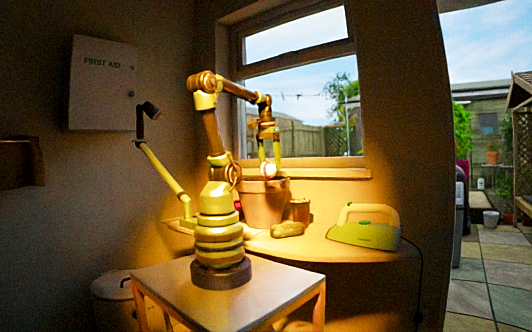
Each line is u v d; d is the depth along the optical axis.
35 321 1.045
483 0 1.664
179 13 1.762
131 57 1.352
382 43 1.079
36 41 1.085
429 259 0.987
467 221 3.221
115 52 1.280
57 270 1.152
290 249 0.928
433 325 0.959
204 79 0.703
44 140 1.140
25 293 1.026
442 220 0.958
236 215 0.756
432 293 0.971
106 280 1.181
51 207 1.157
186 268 0.842
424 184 1.004
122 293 1.079
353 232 0.910
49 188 1.154
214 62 1.721
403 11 1.007
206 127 0.749
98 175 1.358
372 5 1.089
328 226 1.194
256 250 0.990
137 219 1.527
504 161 6.347
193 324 0.551
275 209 1.183
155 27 1.621
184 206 0.816
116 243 1.416
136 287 0.788
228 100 1.802
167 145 1.702
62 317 1.140
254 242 1.023
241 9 1.578
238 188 1.191
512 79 2.754
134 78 1.370
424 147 1.000
